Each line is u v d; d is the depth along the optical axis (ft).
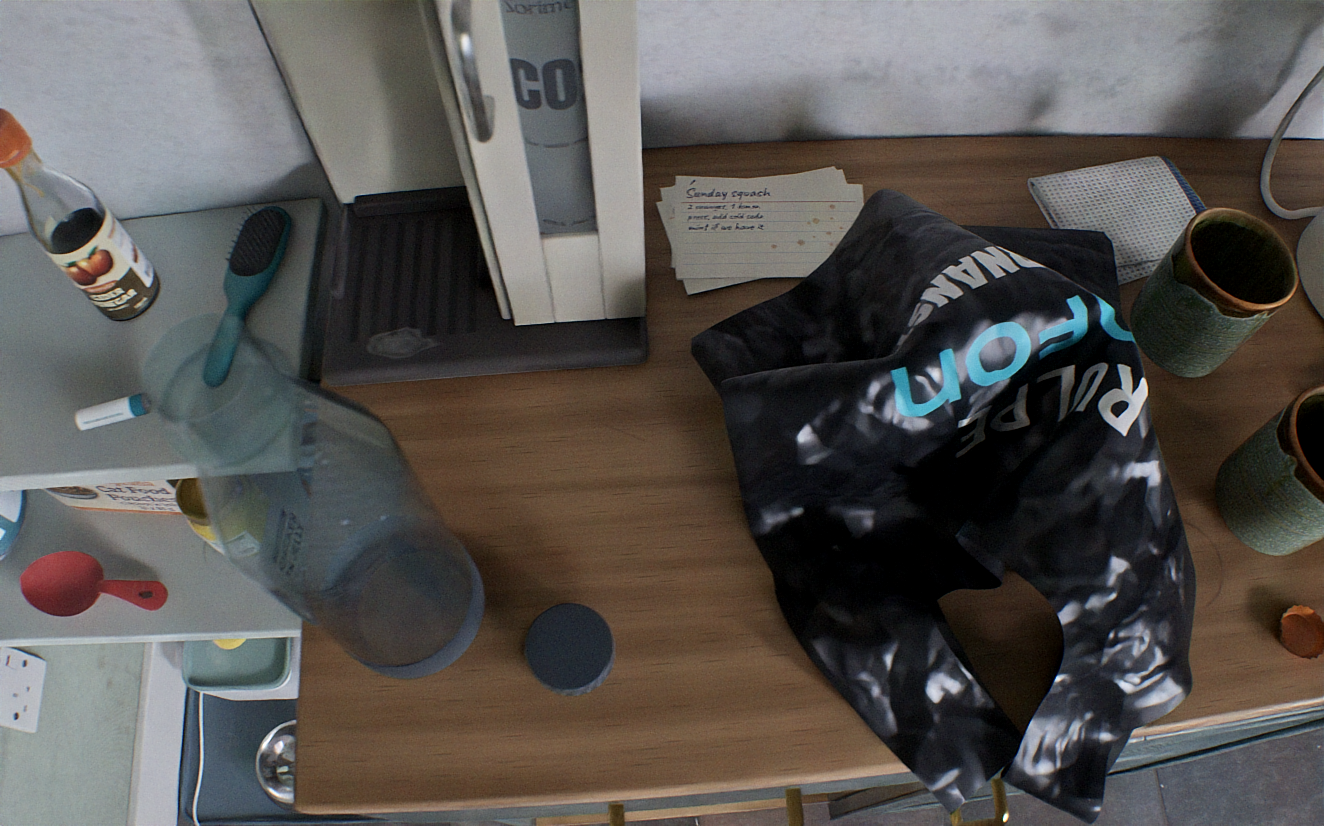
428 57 1.582
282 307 1.974
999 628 1.601
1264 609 1.614
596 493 1.705
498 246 1.555
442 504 1.691
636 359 1.782
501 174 1.395
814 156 2.071
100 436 1.830
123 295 1.871
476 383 1.802
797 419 1.478
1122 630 1.403
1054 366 1.540
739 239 1.946
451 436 1.752
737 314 1.797
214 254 2.038
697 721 1.527
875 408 1.465
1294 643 1.583
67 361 1.910
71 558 2.545
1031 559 1.408
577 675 1.500
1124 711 1.465
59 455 1.808
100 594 2.536
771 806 3.904
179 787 4.142
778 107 2.009
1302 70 1.955
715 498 1.704
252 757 4.220
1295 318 1.908
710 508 1.695
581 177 1.526
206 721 4.287
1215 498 1.714
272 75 1.772
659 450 1.745
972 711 1.503
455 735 1.509
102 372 1.898
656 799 1.746
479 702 1.534
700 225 1.961
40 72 1.665
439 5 1.098
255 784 4.164
